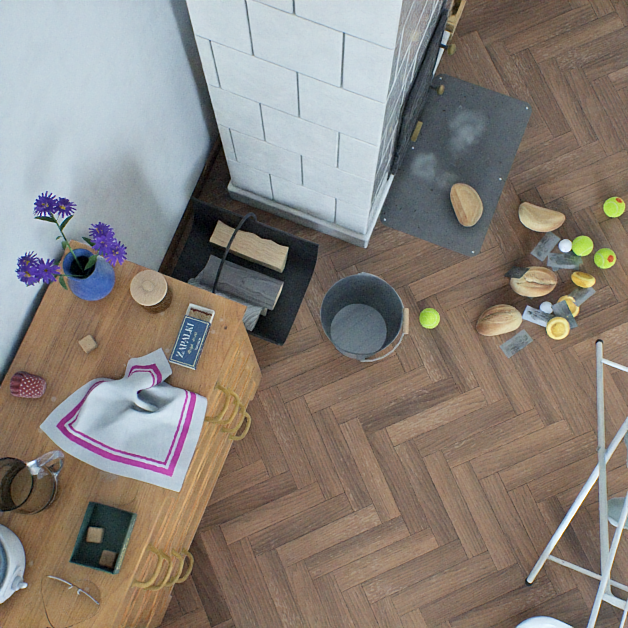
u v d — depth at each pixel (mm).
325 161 2592
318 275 3138
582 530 2946
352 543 2939
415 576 2916
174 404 2071
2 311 2041
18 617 2015
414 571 2919
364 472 2989
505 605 2896
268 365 3069
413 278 3134
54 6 1775
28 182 1932
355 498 2970
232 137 2692
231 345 2156
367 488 2978
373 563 2925
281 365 3069
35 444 2097
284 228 3177
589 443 3007
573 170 3217
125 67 2208
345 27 1893
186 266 3104
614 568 2920
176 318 2161
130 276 2184
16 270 2032
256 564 2927
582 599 2900
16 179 1876
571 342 3081
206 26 2118
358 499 2970
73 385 2127
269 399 3044
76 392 2122
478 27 3341
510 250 3154
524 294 3077
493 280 3131
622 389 3045
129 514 2058
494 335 3088
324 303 2875
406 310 2924
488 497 2969
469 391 3046
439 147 3237
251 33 2068
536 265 3141
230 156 2848
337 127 2353
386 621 2887
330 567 2923
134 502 2067
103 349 2145
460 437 3013
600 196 3195
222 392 2349
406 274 3137
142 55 2285
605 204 3145
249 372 2702
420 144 3240
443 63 3311
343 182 2690
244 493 2976
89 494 2072
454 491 2974
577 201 3192
